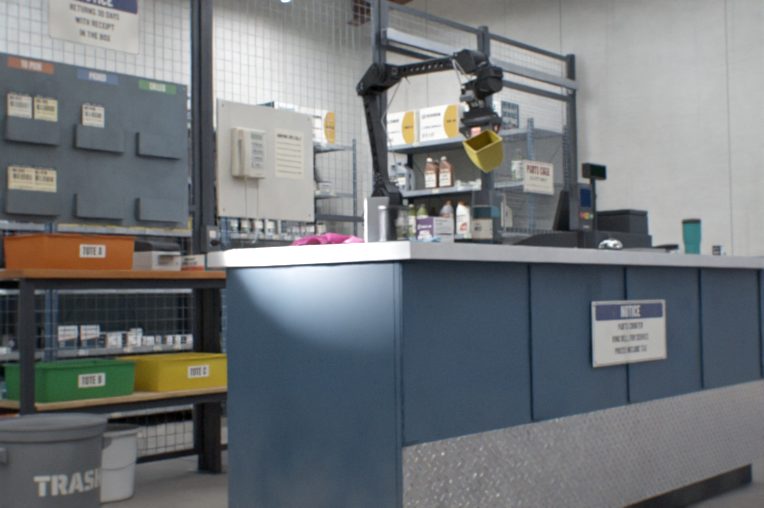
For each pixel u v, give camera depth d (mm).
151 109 4651
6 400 3943
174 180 4733
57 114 4292
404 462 2568
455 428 2736
